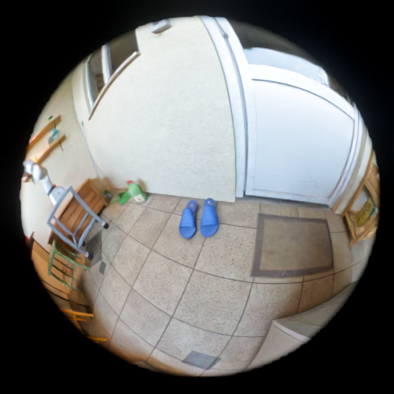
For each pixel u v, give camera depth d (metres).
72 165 0.681
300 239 0.380
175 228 0.652
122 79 0.225
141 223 0.738
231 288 0.342
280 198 0.618
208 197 0.763
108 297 0.285
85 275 0.364
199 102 0.332
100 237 0.694
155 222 0.720
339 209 0.293
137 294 0.347
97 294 0.271
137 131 0.527
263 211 0.594
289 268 0.307
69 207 0.525
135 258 0.526
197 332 0.188
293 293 0.205
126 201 1.017
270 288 0.281
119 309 0.240
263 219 0.550
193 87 0.281
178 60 0.170
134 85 0.276
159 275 0.439
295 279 0.253
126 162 0.803
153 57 0.140
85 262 0.471
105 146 0.734
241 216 0.612
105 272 0.433
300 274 0.253
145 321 0.219
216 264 0.446
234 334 0.151
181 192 0.832
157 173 0.766
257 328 0.143
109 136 0.617
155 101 0.359
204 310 0.282
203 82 0.255
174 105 0.366
